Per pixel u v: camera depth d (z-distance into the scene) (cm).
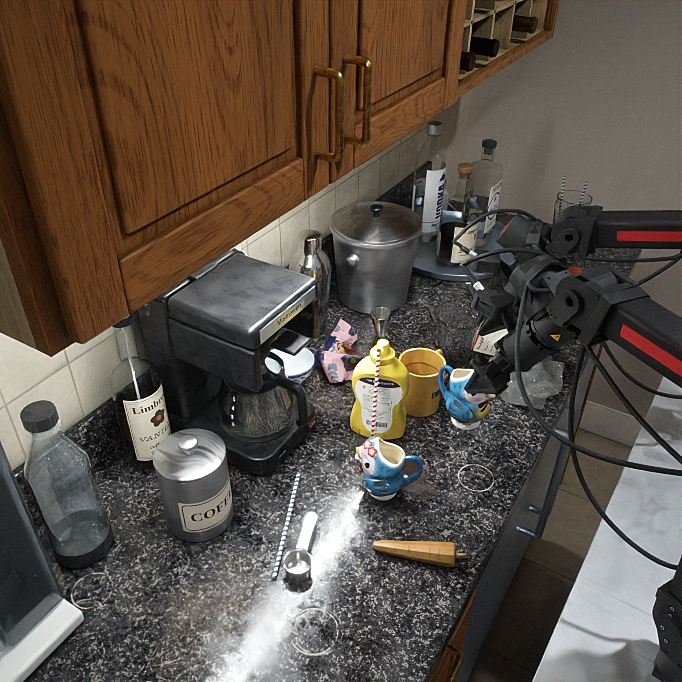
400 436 115.4
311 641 86.2
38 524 100.8
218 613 89.3
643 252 205.6
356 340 130.9
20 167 48.6
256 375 94.8
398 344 138.1
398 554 95.5
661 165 190.4
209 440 96.1
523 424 119.1
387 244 134.6
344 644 85.9
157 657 84.4
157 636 86.6
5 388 90.5
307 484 107.5
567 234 109.1
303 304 99.5
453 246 158.6
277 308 94.7
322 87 76.5
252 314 93.3
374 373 107.1
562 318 83.1
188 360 101.3
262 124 69.4
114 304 59.0
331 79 77.8
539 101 199.0
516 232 113.9
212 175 65.1
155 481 107.8
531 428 118.3
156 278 62.6
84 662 83.8
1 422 91.7
